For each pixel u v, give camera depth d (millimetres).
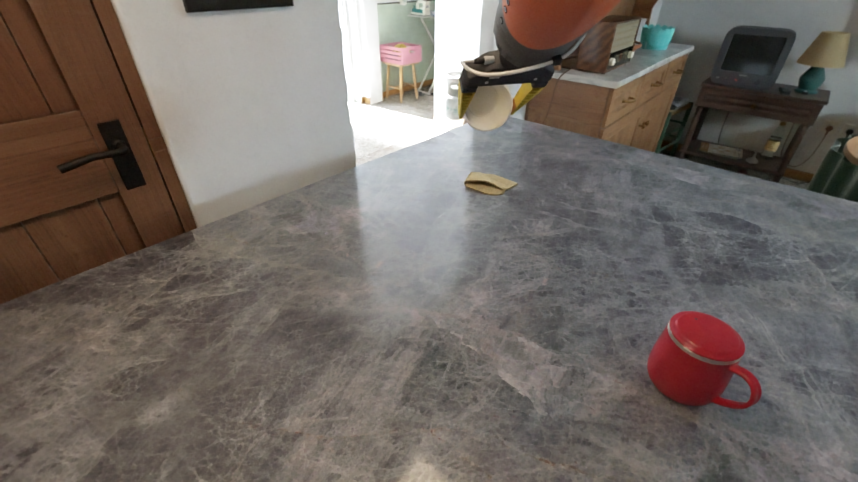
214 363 595
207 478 462
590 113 2008
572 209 982
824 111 2948
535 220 937
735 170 3352
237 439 500
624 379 579
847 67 2781
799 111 2714
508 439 504
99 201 914
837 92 2863
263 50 1046
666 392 541
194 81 954
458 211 968
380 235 879
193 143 1004
